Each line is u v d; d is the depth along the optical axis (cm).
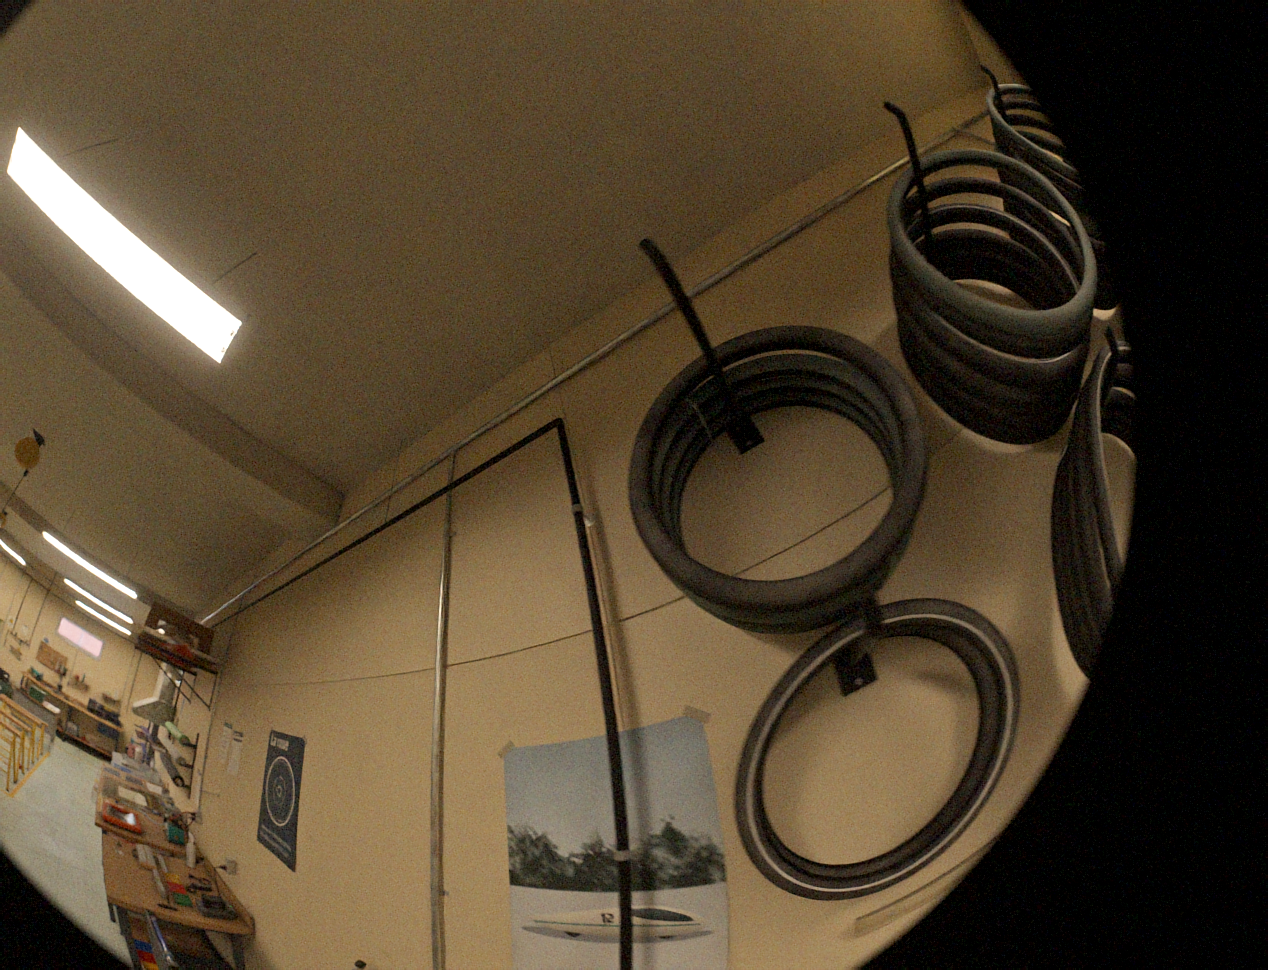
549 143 93.3
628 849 34.4
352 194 102.0
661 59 70.3
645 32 64.3
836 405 53.1
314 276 120.6
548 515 96.9
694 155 91.8
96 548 292.1
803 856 19.1
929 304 30.2
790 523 54.4
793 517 54.5
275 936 40.7
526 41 70.1
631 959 16.9
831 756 28.0
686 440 69.0
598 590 75.0
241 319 88.1
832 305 66.1
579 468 98.7
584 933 26.7
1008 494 22.1
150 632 165.8
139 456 182.3
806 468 56.7
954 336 27.4
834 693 33.9
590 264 121.4
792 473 58.5
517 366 150.7
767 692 41.7
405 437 176.0
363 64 72.4
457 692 81.9
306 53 66.3
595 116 86.4
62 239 83.5
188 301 82.5
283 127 82.7
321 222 107.4
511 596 89.6
